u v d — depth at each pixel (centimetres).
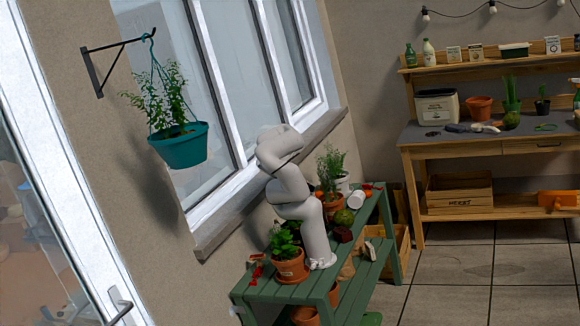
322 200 232.0
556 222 305.5
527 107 292.0
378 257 254.1
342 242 207.3
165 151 129.2
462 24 289.1
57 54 124.7
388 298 272.9
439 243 316.1
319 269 192.2
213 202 202.4
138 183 151.3
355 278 240.2
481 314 241.2
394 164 348.8
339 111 317.0
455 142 271.4
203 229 188.2
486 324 233.1
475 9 282.2
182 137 126.5
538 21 271.7
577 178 304.4
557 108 285.2
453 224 335.1
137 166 151.4
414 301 264.9
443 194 301.0
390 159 348.2
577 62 270.3
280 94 267.4
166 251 160.8
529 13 271.6
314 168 278.7
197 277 174.8
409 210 360.9
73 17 129.8
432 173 341.4
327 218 229.1
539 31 274.1
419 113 300.4
